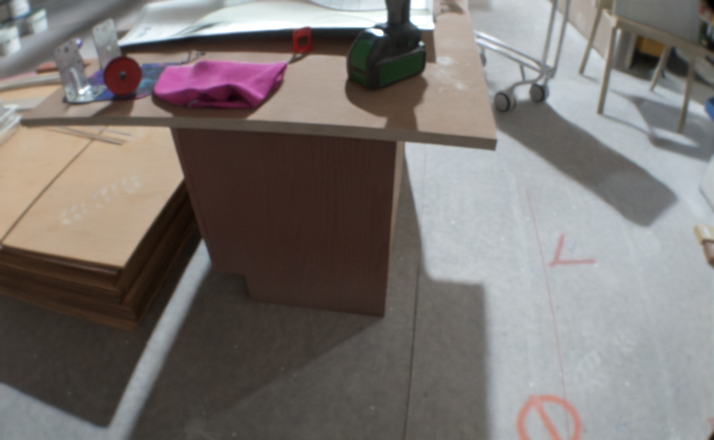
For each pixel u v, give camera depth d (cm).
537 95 228.2
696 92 269.8
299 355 117.3
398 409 104.9
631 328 118.7
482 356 115.6
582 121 216.8
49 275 107.6
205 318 126.5
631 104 238.0
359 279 116.7
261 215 106.3
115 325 117.6
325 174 94.8
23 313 125.0
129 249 106.1
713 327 114.2
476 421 101.4
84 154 142.3
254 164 95.9
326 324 125.0
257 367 114.4
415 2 79.4
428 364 114.5
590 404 101.6
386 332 122.6
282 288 124.9
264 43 71.5
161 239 127.7
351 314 127.6
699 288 127.8
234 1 81.0
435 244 148.7
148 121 53.0
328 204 100.5
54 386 105.9
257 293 128.6
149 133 150.7
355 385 110.3
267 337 121.7
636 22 191.8
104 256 104.2
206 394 107.9
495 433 98.5
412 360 115.6
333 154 90.9
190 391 108.4
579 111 225.7
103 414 101.2
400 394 108.1
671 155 194.6
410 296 132.2
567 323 122.2
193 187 103.4
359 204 99.0
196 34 76.3
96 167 135.4
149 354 116.5
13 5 407.0
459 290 133.4
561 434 96.3
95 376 109.8
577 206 163.1
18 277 113.5
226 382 110.8
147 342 119.5
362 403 106.4
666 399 98.5
